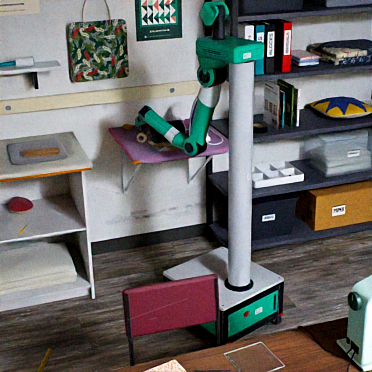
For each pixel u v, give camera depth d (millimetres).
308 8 4086
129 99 4256
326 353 2334
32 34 3959
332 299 4045
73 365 3515
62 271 4056
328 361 2293
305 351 2347
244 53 3092
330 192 4621
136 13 4112
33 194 4310
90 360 3550
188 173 4603
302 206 4782
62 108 4140
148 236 4705
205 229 4837
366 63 4295
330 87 4750
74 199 4223
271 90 4309
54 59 4053
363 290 2190
